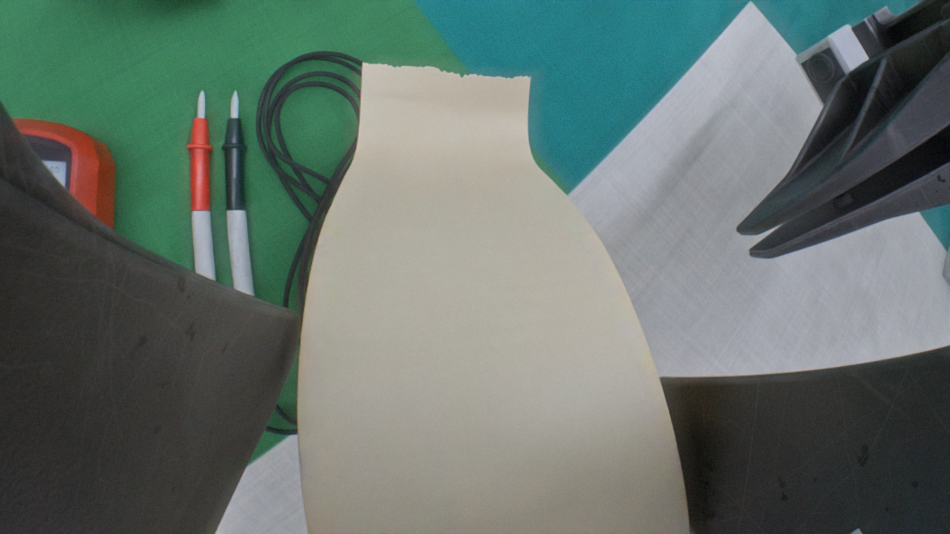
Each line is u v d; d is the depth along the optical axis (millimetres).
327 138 184
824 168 130
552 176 224
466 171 122
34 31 127
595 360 60
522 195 106
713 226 247
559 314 67
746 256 245
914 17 155
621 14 296
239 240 139
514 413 50
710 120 285
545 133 234
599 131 248
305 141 179
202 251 129
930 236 326
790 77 339
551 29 268
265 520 83
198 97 163
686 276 224
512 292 69
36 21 129
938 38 125
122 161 132
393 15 229
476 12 252
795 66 349
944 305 293
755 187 273
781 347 221
